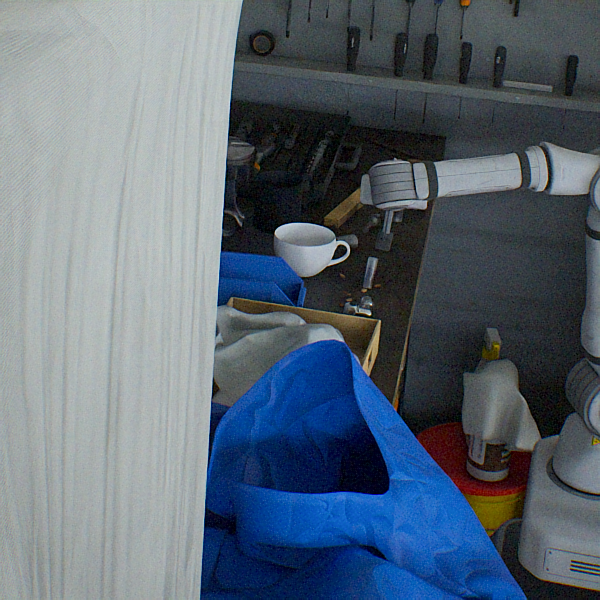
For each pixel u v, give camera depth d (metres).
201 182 0.811
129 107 0.624
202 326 0.880
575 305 3.294
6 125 0.457
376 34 3.129
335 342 1.488
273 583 1.389
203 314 0.878
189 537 0.932
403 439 1.470
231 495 1.348
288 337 2.088
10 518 0.488
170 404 0.769
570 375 2.551
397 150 3.054
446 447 3.125
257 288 2.212
